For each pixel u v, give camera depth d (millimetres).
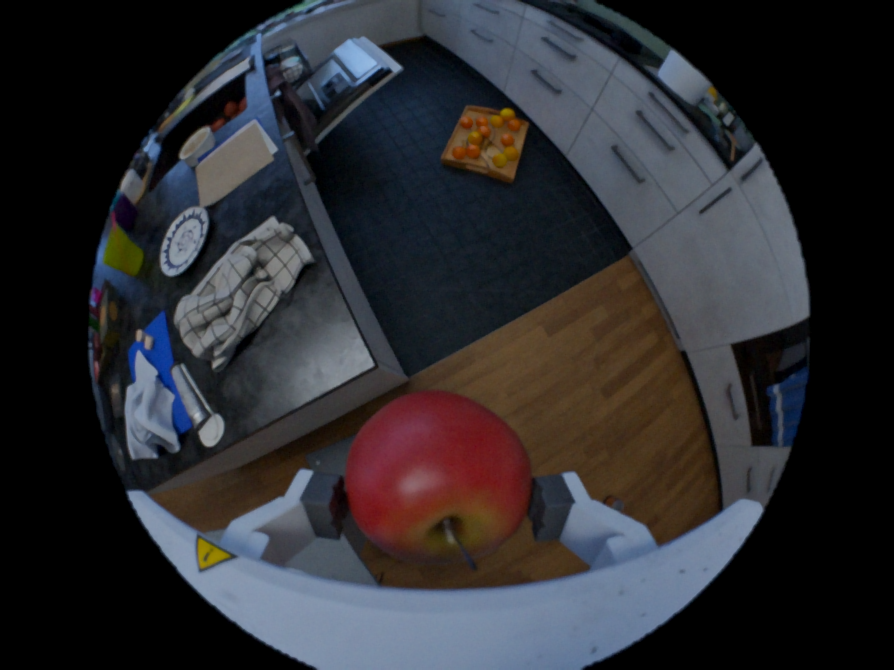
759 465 789
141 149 331
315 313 407
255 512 65
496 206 1449
